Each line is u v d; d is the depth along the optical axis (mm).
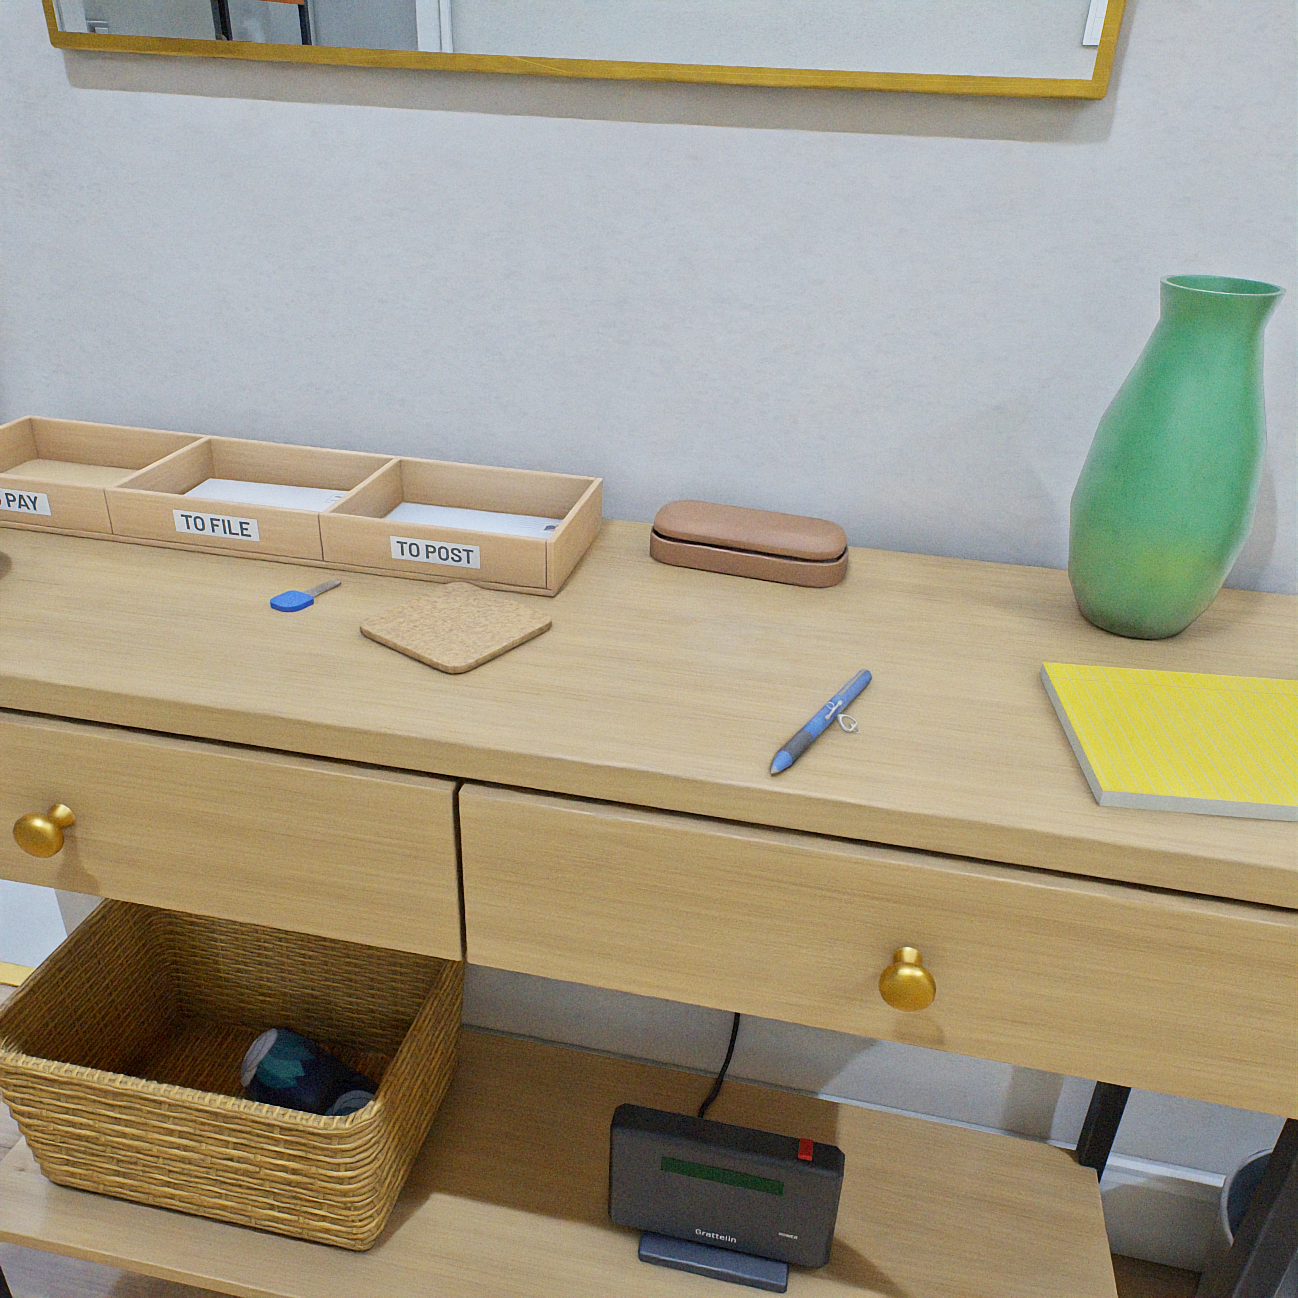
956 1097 1226
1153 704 696
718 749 650
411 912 710
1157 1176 1202
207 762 686
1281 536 881
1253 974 600
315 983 1206
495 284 917
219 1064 1208
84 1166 1053
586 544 902
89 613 772
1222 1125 1166
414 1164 1123
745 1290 1022
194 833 717
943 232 830
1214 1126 1169
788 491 947
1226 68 750
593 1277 1027
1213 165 776
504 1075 1223
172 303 985
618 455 963
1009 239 823
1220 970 603
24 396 1060
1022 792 623
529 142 861
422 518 927
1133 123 775
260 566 852
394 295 939
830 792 616
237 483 974
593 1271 1032
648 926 674
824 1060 1242
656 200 861
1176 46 750
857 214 836
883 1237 1073
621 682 715
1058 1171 1145
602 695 700
